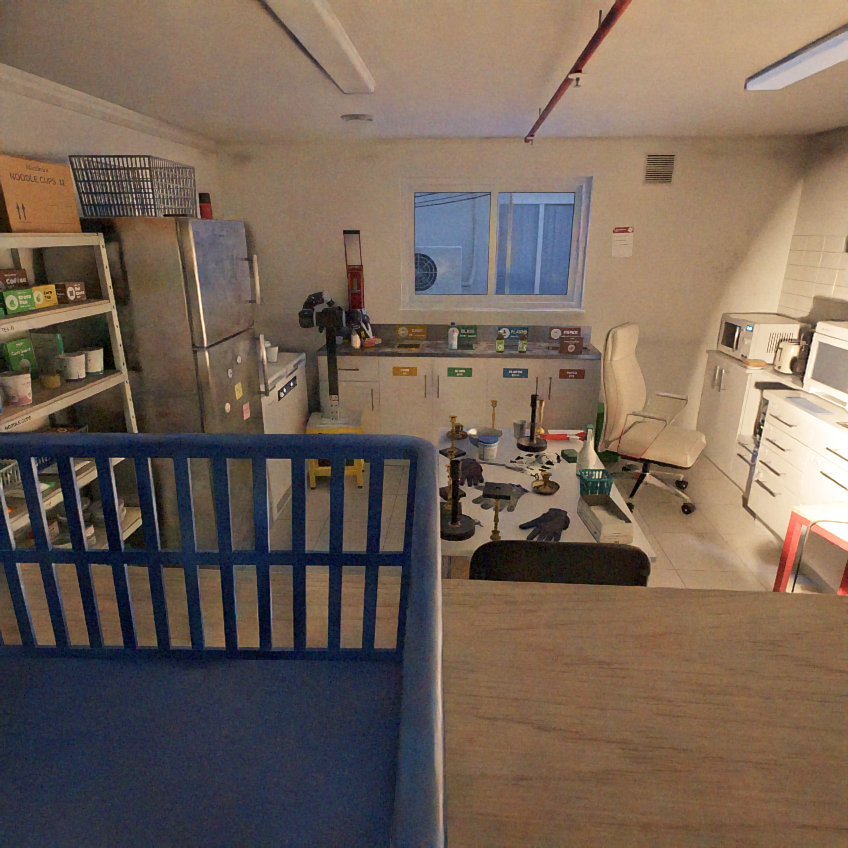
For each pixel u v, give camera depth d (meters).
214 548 2.756
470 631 0.306
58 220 2.053
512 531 1.938
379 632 0.306
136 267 2.334
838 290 3.524
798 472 2.941
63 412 2.579
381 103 2.881
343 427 3.794
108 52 2.059
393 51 2.045
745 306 4.214
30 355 2.225
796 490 2.955
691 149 3.900
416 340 4.447
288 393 3.650
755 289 4.170
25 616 0.278
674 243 4.104
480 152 3.994
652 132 3.723
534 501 2.153
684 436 3.597
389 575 2.955
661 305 4.252
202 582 0.349
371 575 0.269
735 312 4.233
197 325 2.398
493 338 4.401
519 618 0.317
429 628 0.132
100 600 0.332
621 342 3.490
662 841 0.201
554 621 0.314
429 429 4.196
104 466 0.257
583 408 4.065
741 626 0.310
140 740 0.237
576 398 4.044
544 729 0.246
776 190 3.948
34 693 0.261
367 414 4.190
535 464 2.471
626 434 3.679
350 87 2.370
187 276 2.333
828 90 2.607
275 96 2.732
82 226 2.294
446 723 0.249
